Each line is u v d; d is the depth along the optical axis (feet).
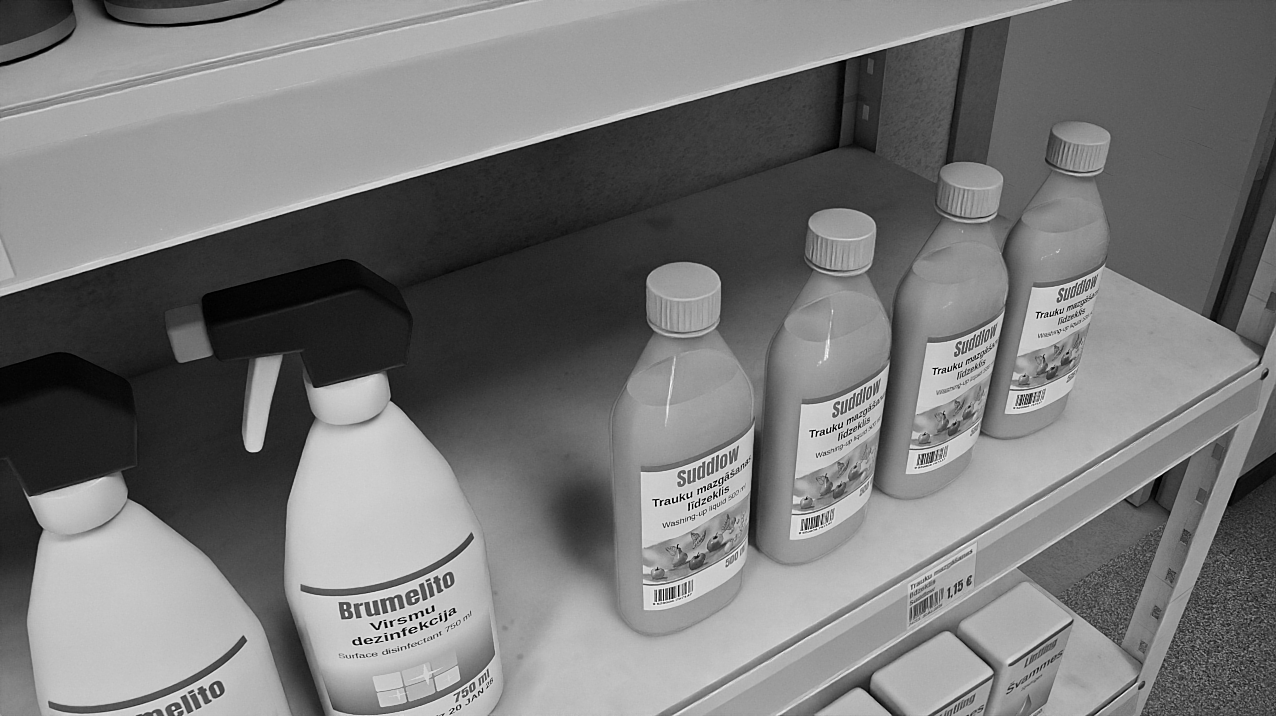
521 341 2.785
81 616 1.306
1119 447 2.422
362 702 1.664
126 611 1.323
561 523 2.232
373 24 0.989
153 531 1.336
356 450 1.452
